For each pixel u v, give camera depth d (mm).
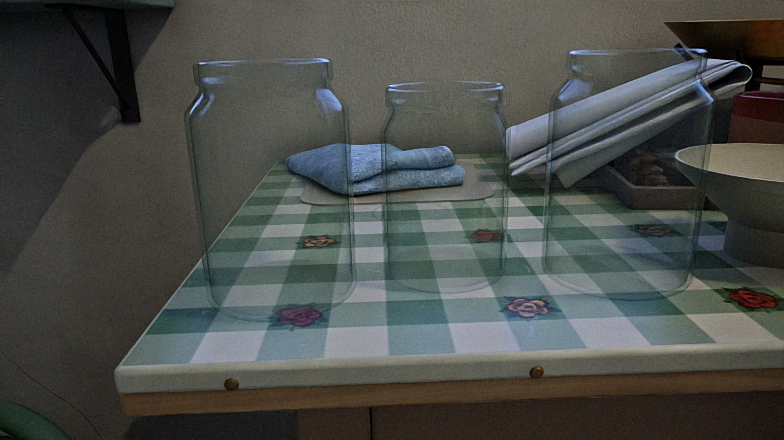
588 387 311
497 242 466
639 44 802
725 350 306
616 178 582
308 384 304
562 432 373
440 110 821
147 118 811
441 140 834
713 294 365
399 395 309
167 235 863
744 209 389
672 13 791
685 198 533
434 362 303
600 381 310
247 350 314
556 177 671
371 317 347
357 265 427
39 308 892
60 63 786
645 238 467
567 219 519
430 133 830
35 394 936
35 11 758
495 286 385
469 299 367
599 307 352
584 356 305
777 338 312
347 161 607
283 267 427
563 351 306
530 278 396
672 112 552
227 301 373
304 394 307
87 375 929
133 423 958
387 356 305
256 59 792
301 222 530
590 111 598
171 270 880
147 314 900
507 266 418
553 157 597
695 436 377
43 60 784
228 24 778
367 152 664
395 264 427
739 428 377
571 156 577
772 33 588
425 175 619
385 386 307
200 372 300
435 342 317
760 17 797
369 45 791
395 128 826
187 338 328
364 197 600
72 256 868
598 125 591
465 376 306
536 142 617
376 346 314
